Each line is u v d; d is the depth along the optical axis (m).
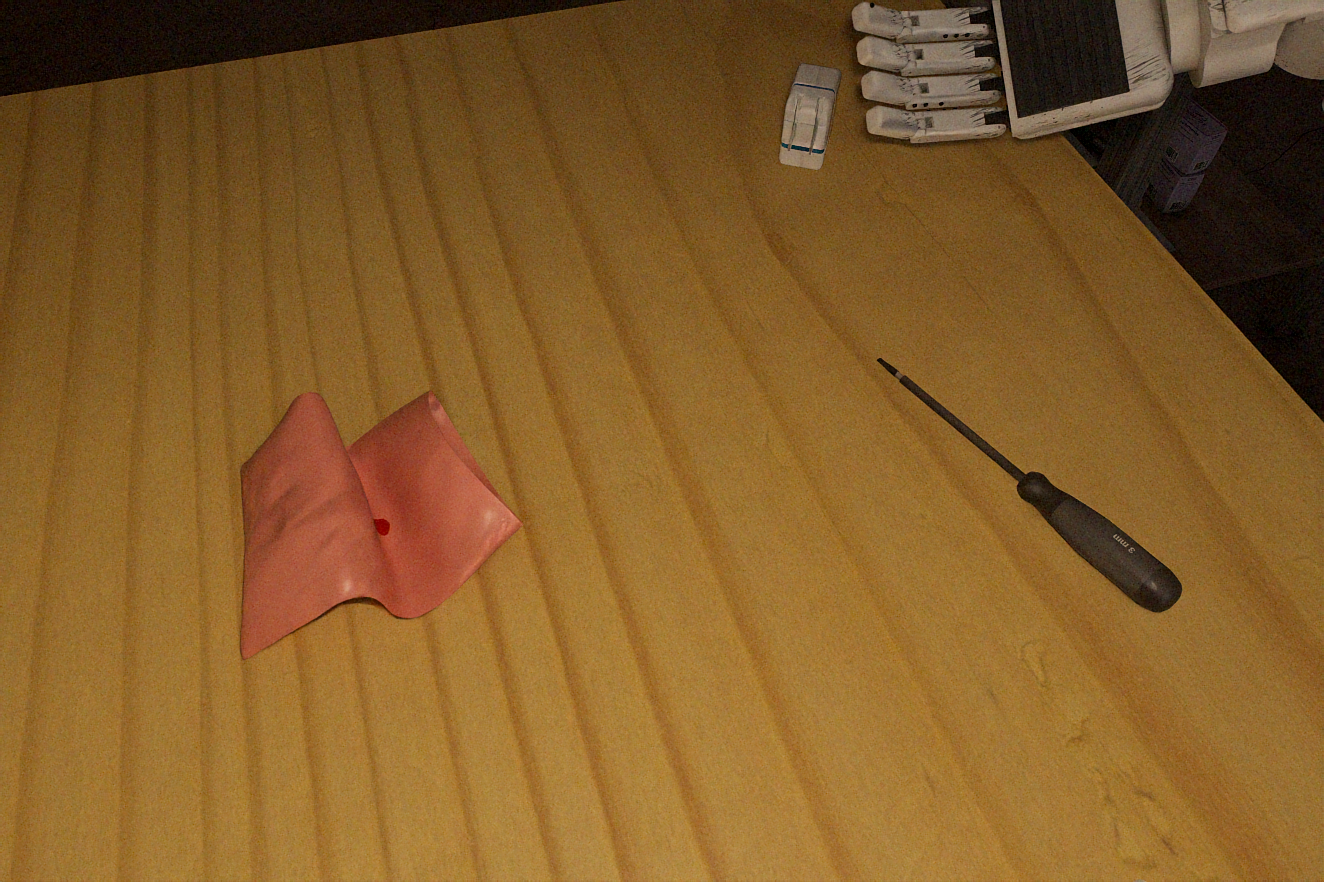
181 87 0.667
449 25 2.184
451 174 0.617
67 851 0.374
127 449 0.486
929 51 0.565
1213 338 0.543
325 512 0.414
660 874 0.372
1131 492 0.481
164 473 0.478
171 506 0.467
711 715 0.410
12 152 0.623
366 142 0.634
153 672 0.417
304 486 0.421
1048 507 0.460
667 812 0.386
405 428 0.464
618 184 0.614
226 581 0.444
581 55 0.697
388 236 0.582
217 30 2.158
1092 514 0.450
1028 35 0.551
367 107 0.657
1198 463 0.492
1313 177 1.916
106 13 2.191
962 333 0.542
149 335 0.532
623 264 0.571
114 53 2.099
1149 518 0.472
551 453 0.489
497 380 0.517
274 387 0.511
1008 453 0.494
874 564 0.454
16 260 0.564
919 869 0.375
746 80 0.683
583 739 0.403
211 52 2.107
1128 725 0.410
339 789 0.389
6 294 0.548
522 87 0.673
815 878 0.373
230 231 0.582
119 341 0.529
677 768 0.397
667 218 0.595
